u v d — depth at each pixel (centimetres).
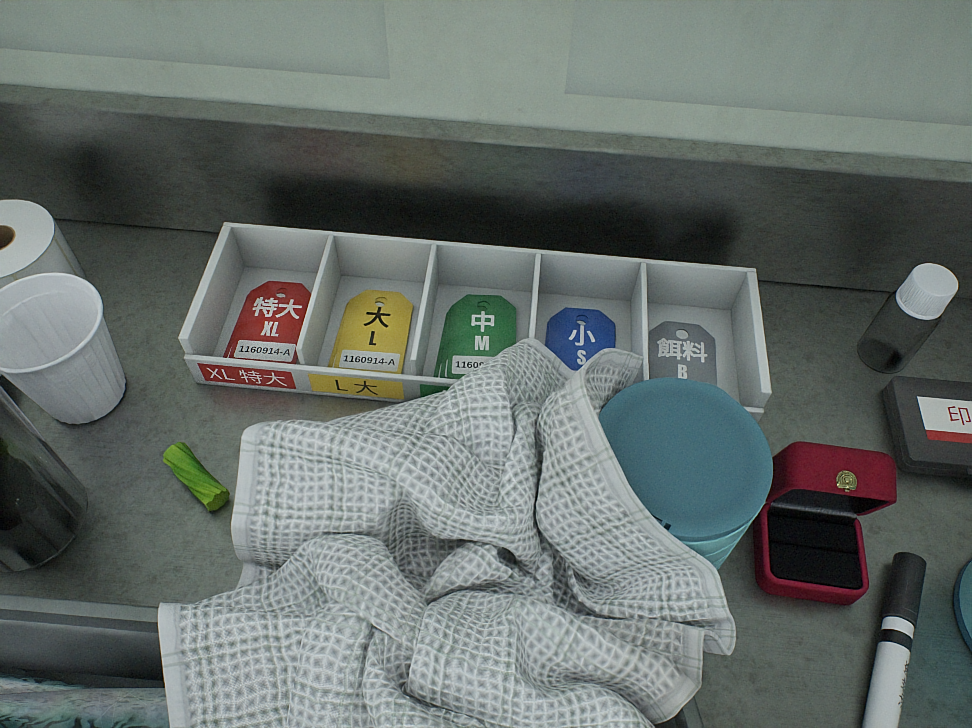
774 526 51.0
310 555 44.6
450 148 57.4
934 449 54.8
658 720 41.4
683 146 56.6
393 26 52.7
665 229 61.8
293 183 61.7
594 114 56.8
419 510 43.6
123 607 41.7
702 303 62.8
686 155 56.2
